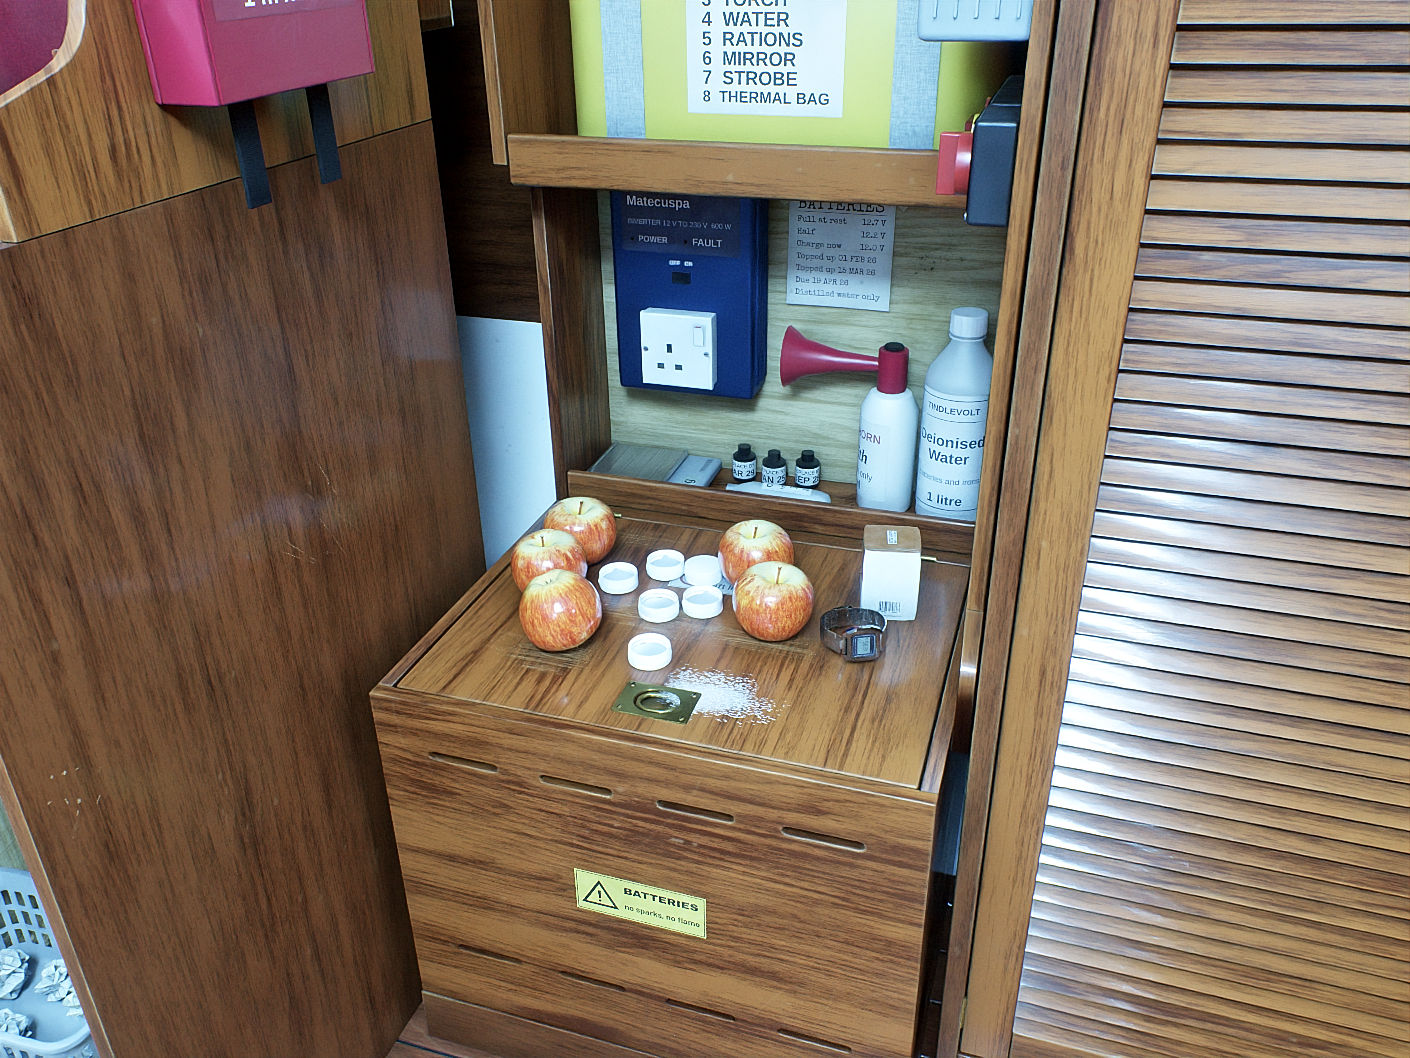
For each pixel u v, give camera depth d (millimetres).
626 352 1388
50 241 714
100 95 735
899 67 1035
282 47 815
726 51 1077
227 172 850
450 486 1223
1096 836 959
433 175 1112
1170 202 720
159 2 742
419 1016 1305
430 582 1211
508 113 1144
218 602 902
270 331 917
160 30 751
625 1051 1184
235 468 900
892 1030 1053
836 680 1073
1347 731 846
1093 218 735
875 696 1050
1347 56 658
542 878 1110
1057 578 855
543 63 1200
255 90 795
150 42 757
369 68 913
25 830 760
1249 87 681
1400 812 862
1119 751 909
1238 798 895
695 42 1082
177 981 918
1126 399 783
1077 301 761
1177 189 718
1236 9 665
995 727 925
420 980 1312
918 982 1018
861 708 1035
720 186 1096
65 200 720
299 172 926
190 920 923
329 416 1006
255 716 965
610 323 1444
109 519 787
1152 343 767
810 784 952
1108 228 735
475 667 1102
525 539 1189
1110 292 752
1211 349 757
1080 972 1027
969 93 1036
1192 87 689
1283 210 702
